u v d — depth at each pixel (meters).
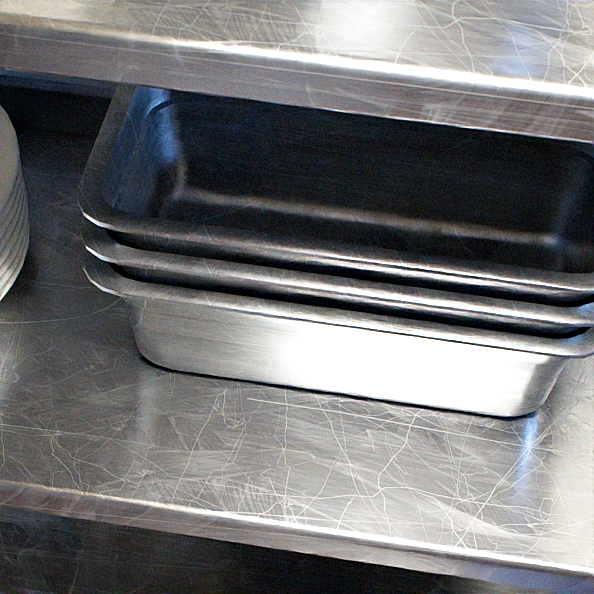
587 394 0.915
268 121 0.896
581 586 0.836
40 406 0.895
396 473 0.868
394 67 0.575
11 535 1.432
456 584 1.366
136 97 0.860
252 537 0.854
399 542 0.838
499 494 0.860
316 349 0.862
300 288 0.794
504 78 0.571
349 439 0.885
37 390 0.904
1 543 1.448
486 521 0.847
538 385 0.857
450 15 0.595
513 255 0.919
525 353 0.825
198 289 0.836
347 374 0.878
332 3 0.599
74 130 1.067
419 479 0.866
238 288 0.824
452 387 0.871
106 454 0.872
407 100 0.582
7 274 0.927
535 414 0.902
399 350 0.848
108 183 0.815
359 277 0.805
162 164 0.917
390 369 0.866
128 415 0.892
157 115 0.891
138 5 0.594
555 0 0.605
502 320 0.807
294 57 0.578
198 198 0.941
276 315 0.814
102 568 1.453
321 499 0.854
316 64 0.578
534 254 0.919
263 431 0.887
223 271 0.798
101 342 0.932
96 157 0.818
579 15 0.598
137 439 0.880
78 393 0.903
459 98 0.577
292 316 0.813
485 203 0.913
